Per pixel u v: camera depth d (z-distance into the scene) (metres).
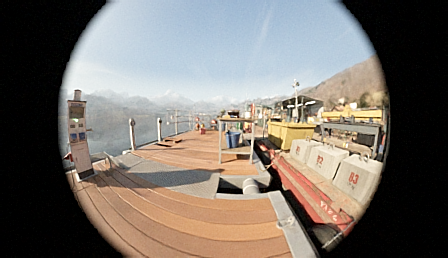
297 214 0.720
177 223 0.433
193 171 1.268
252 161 1.669
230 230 0.427
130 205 0.422
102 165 0.691
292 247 0.185
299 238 0.228
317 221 0.344
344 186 0.365
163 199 0.646
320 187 0.641
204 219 0.520
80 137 0.328
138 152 1.573
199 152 2.086
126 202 0.428
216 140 3.298
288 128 1.797
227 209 0.643
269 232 0.364
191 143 2.771
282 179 1.282
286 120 10.411
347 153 0.599
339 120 1.352
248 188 0.954
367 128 0.503
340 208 0.248
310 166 1.029
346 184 0.351
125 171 0.844
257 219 0.508
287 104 9.235
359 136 1.188
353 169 0.332
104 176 0.537
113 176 0.635
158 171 1.102
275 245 0.246
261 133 4.873
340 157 0.619
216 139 3.449
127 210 0.349
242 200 0.752
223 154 2.033
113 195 0.396
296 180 1.020
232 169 1.397
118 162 0.962
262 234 0.360
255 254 0.216
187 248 0.249
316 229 0.248
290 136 1.828
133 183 0.702
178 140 2.702
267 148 2.426
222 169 1.395
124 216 0.280
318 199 0.523
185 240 0.306
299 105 8.395
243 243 0.311
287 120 10.385
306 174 0.988
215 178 1.138
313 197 0.604
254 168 1.403
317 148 0.991
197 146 2.522
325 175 0.696
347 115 1.012
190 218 0.511
